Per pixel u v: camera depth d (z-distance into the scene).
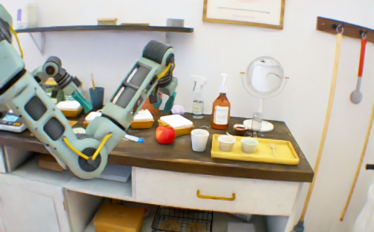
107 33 1.375
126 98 0.668
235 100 1.412
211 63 1.369
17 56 0.467
